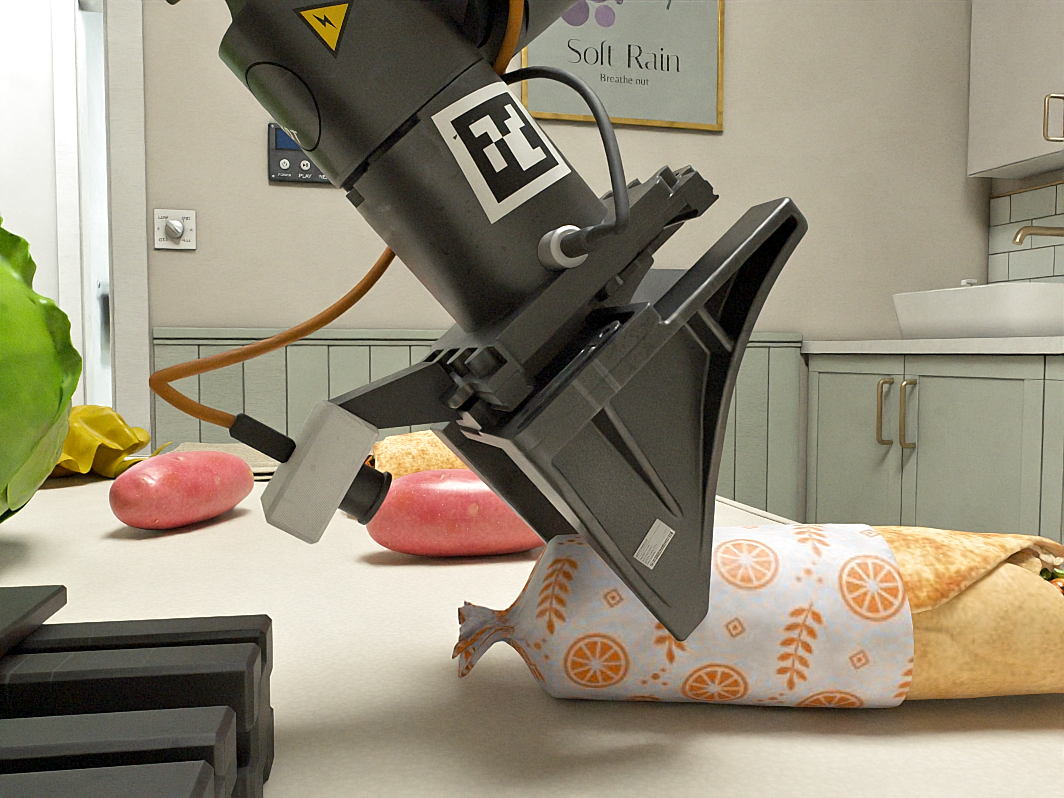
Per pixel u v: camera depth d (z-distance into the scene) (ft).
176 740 0.530
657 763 0.794
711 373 0.821
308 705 0.918
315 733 0.851
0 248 1.520
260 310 6.742
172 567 1.527
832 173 7.902
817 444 7.756
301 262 6.799
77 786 0.469
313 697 0.939
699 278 0.778
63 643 0.710
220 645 0.696
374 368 6.951
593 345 0.763
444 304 0.879
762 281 0.785
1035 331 6.152
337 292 6.878
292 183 6.753
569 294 0.793
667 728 0.867
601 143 7.351
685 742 0.837
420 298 7.041
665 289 7.315
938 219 8.202
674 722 0.881
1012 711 0.912
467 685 0.974
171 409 6.594
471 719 0.884
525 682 0.984
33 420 1.444
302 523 0.789
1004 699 0.944
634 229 0.811
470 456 1.018
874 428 6.996
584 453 0.791
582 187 0.855
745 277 0.816
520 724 0.873
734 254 0.767
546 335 0.788
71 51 10.178
